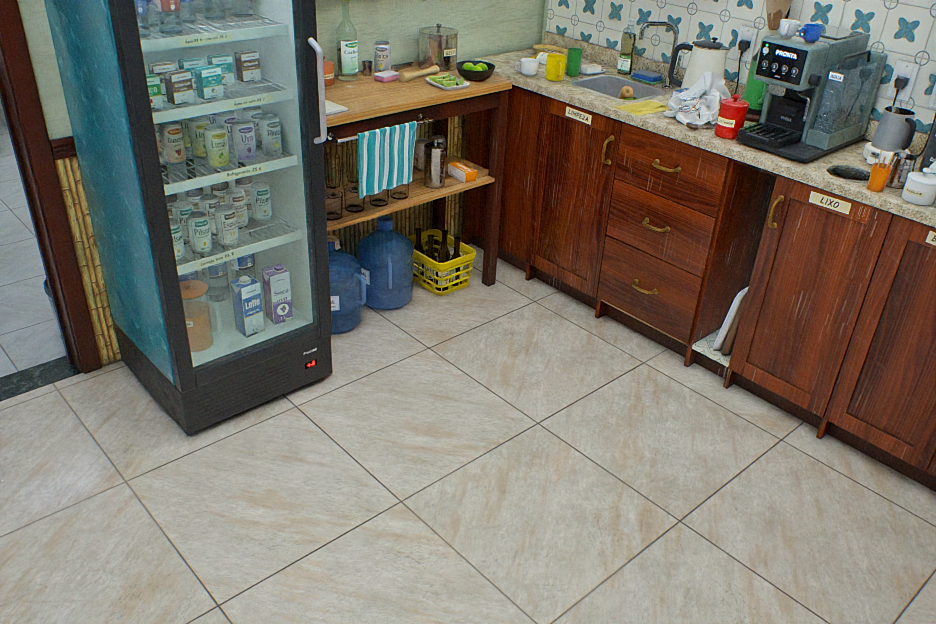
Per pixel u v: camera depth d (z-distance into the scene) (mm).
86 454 2552
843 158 2633
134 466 2517
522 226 3597
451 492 2491
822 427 2780
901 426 2550
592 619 2112
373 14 3124
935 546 2395
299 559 2235
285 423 2734
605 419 2841
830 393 2693
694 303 2996
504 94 3183
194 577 2163
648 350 3238
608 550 2320
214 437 2654
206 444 2622
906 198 2332
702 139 2737
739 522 2441
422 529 2353
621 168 3049
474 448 2673
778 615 2152
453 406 2861
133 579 2147
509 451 2669
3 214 4010
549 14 3711
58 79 2459
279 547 2268
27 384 2845
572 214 3327
